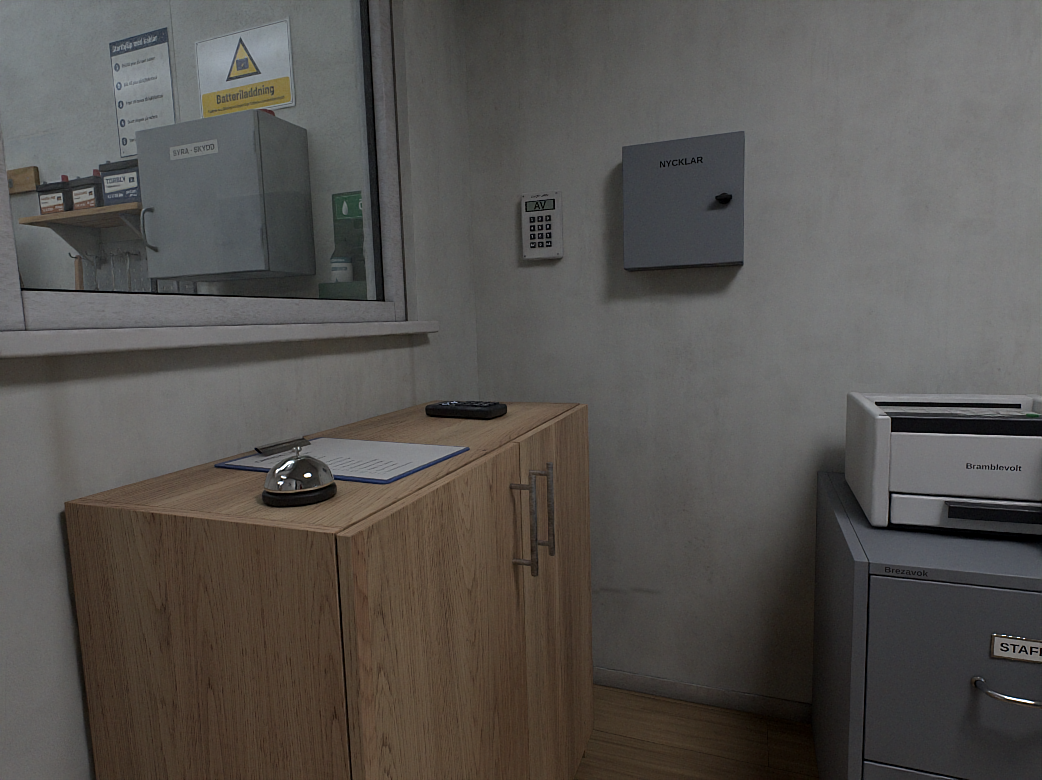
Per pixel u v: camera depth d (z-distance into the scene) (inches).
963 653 38.67
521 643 41.97
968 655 38.58
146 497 30.07
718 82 62.54
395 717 27.03
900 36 56.67
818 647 60.03
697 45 62.84
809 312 62.00
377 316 57.84
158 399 35.01
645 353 68.31
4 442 27.81
